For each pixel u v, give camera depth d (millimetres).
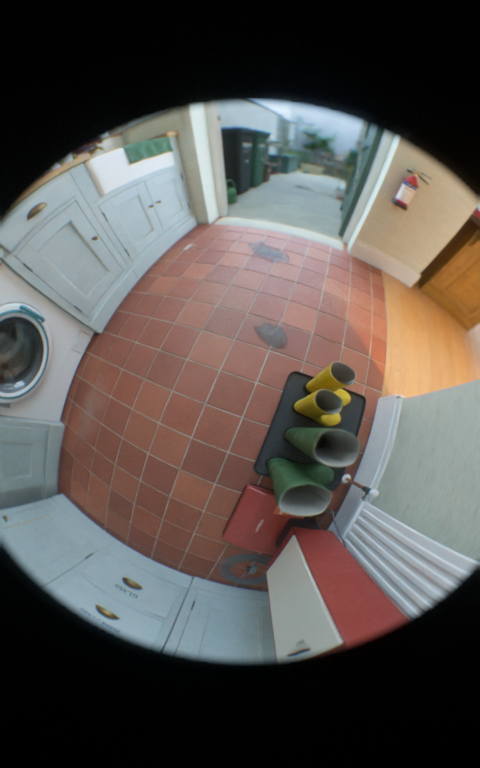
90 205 267
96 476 599
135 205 480
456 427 250
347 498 570
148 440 652
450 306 776
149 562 461
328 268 869
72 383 712
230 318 776
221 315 781
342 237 983
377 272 887
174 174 469
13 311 226
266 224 993
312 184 1535
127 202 424
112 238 518
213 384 710
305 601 121
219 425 669
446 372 715
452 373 713
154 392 700
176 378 713
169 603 236
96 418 670
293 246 918
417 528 205
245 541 481
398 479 388
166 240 867
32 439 419
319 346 742
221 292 815
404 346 750
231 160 708
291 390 695
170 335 760
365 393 693
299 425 663
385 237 644
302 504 343
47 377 525
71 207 195
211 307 792
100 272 593
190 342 750
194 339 753
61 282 406
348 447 368
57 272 358
